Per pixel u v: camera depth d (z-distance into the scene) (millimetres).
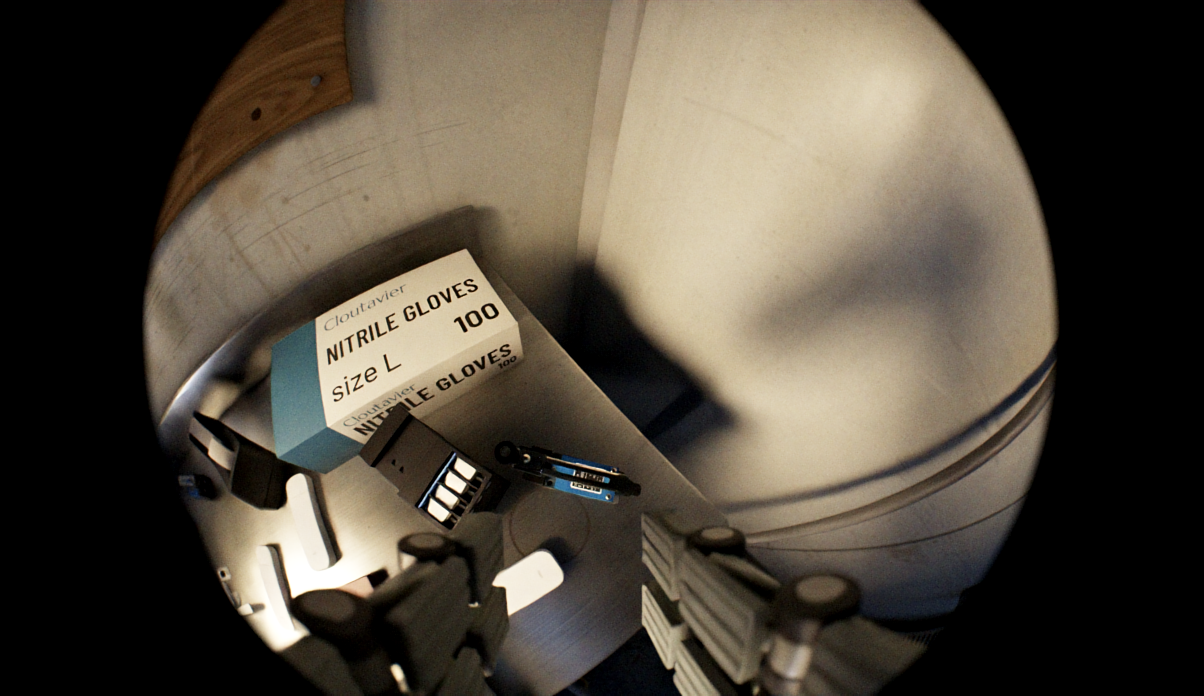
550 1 161
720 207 298
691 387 517
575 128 321
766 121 203
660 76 249
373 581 116
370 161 181
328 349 169
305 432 127
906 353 190
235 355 137
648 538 73
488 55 181
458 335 202
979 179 63
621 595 157
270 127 79
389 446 139
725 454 534
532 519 185
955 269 119
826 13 87
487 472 139
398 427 144
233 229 98
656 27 207
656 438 750
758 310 328
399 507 166
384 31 100
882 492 254
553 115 285
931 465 178
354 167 173
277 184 119
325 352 167
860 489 288
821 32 106
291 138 106
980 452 87
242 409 151
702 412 527
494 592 61
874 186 158
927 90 65
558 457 209
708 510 206
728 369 419
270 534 97
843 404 278
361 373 166
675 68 231
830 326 258
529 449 179
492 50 178
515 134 273
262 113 64
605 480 190
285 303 175
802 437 354
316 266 198
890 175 140
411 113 178
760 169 238
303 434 126
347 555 125
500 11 147
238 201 91
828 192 196
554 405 247
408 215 251
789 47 138
